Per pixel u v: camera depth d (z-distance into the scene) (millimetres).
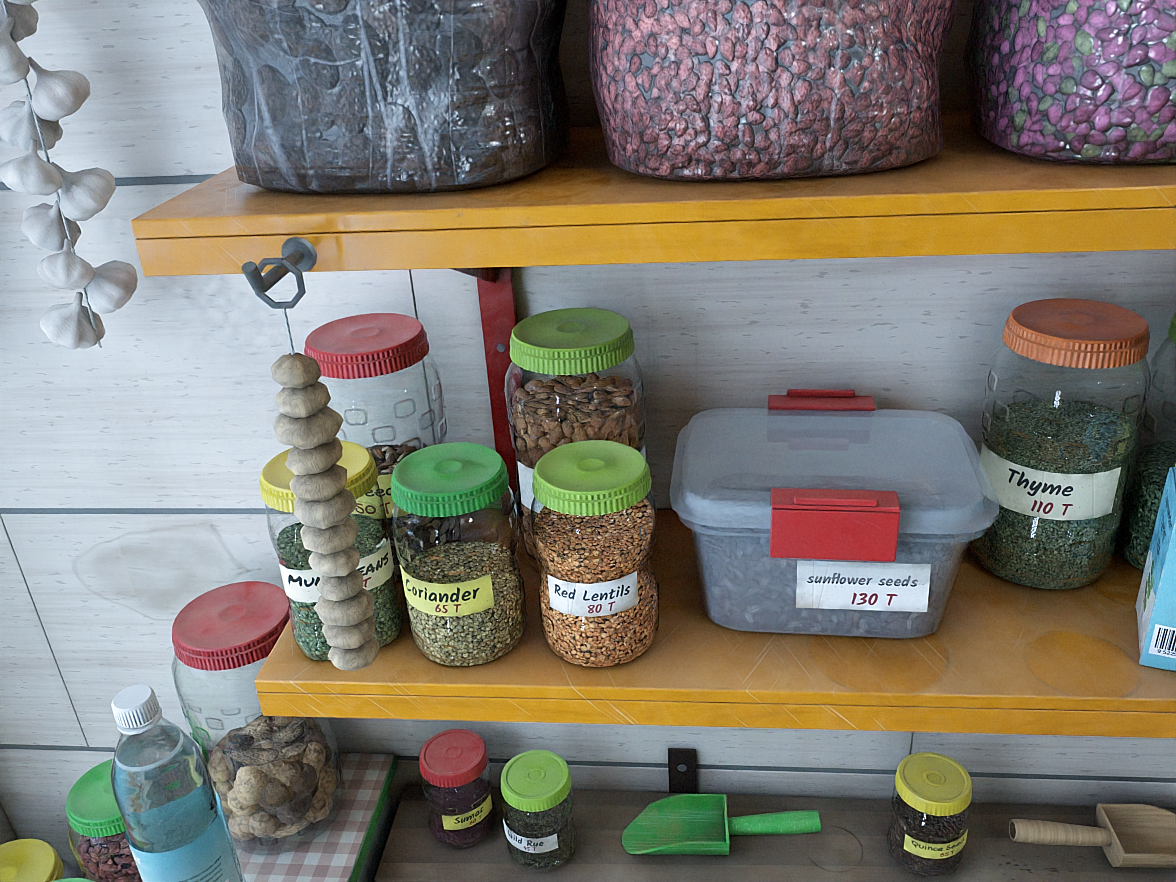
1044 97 568
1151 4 517
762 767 1081
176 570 1030
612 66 580
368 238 581
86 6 778
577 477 695
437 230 575
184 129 816
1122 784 1042
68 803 1032
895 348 845
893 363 851
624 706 727
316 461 595
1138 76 535
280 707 760
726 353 862
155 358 917
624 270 836
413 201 590
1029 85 574
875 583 718
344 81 573
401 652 770
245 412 935
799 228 554
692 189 577
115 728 1145
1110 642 734
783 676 721
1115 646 730
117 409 946
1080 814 1046
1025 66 574
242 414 936
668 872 1011
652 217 559
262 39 571
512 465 917
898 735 1040
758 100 552
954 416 869
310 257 587
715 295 838
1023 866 993
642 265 832
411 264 586
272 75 583
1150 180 537
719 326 851
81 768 1182
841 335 844
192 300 887
